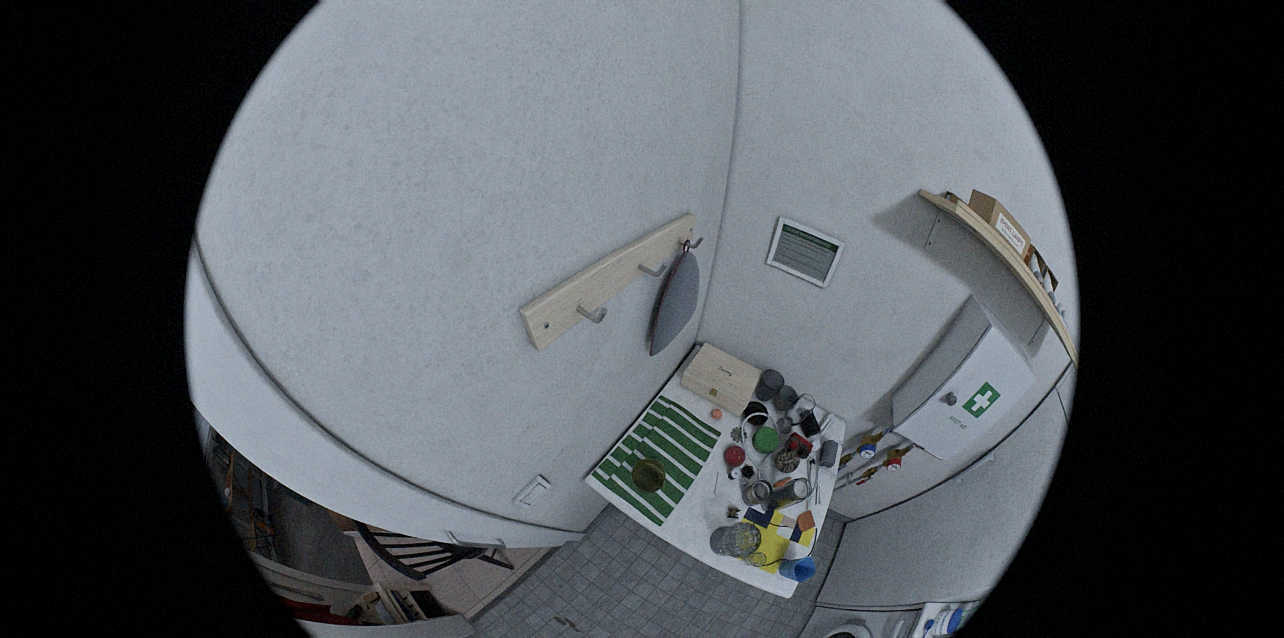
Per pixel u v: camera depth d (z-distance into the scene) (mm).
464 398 234
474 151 143
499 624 592
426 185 127
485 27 79
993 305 176
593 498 876
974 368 207
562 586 866
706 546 483
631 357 558
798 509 518
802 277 596
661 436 737
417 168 114
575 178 238
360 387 127
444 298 179
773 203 555
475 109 123
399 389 163
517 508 417
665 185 377
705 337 982
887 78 166
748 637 548
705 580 893
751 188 570
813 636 367
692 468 656
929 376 367
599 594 847
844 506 911
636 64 204
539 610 725
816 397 767
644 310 511
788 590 336
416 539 859
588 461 629
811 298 621
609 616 741
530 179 198
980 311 196
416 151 107
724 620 675
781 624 560
